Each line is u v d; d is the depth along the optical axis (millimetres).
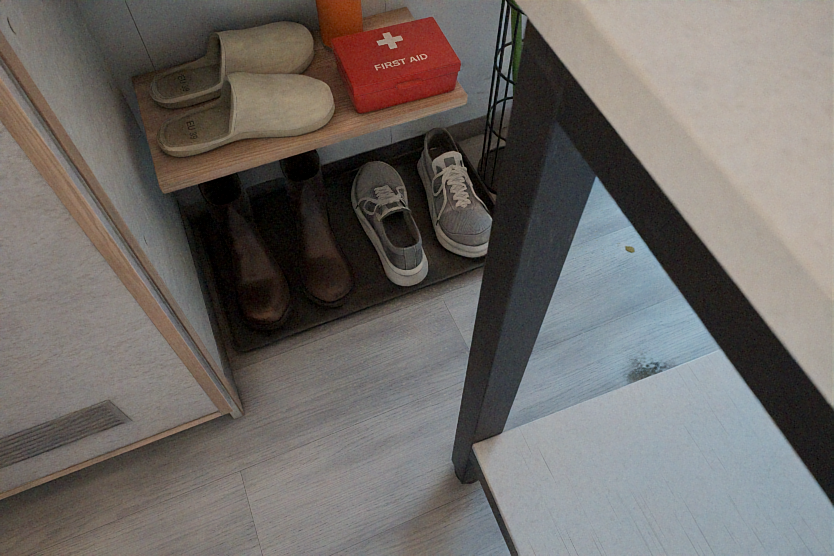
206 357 886
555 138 349
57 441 859
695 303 265
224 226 1151
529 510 770
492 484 788
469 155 1421
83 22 867
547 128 345
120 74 985
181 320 790
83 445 901
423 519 987
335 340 1162
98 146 676
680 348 1151
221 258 1262
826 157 214
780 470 796
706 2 263
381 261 1247
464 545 966
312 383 1115
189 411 948
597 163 306
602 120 290
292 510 995
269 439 1059
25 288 611
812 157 214
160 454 1045
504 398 707
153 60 988
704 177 221
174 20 951
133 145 926
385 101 937
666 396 852
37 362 709
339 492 1010
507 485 787
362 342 1160
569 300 1208
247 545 967
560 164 372
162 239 886
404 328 1175
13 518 990
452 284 1229
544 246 448
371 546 965
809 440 225
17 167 502
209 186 1184
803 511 769
